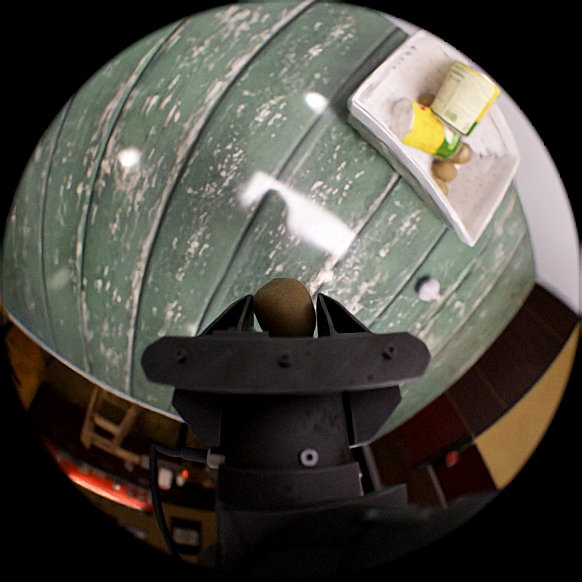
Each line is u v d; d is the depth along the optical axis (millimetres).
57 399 1631
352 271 382
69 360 437
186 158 256
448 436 1022
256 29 151
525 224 358
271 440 63
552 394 478
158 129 222
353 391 90
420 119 190
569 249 220
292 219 324
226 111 228
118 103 177
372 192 311
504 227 360
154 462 69
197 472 1246
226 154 262
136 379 486
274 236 335
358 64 196
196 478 1383
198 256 337
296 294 129
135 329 398
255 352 71
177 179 269
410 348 71
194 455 76
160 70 166
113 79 146
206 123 233
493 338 606
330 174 293
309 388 62
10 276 256
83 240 282
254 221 320
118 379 485
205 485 2206
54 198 222
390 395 87
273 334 128
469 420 939
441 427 1113
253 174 283
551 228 260
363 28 150
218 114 229
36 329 362
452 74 118
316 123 251
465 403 1037
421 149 239
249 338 75
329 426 70
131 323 389
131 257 319
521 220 351
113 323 384
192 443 2491
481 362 1080
